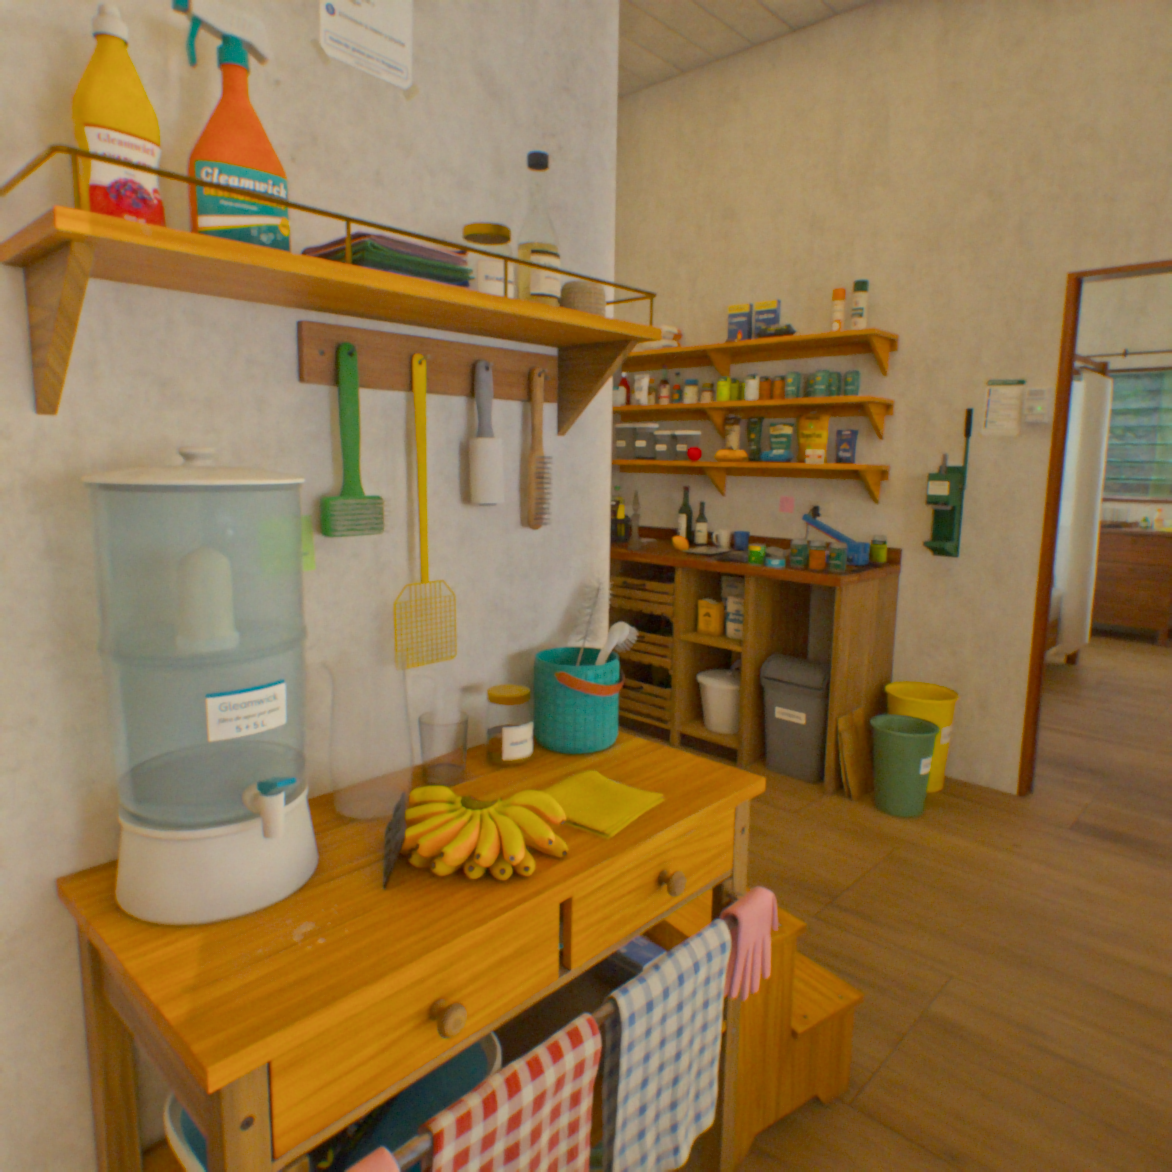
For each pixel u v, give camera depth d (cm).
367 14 108.9
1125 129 286.5
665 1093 104.2
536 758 131.7
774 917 120.6
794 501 388.6
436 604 128.2
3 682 87.3
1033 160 306.7
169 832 82.9
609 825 106.5
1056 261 304.8
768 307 377.2
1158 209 282.3
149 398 94.7
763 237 386.1
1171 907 250.1
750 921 115.5
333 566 114.4
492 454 125.4
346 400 109.3
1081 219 298.1
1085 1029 195.6
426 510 121.0
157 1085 104.3
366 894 90.3
